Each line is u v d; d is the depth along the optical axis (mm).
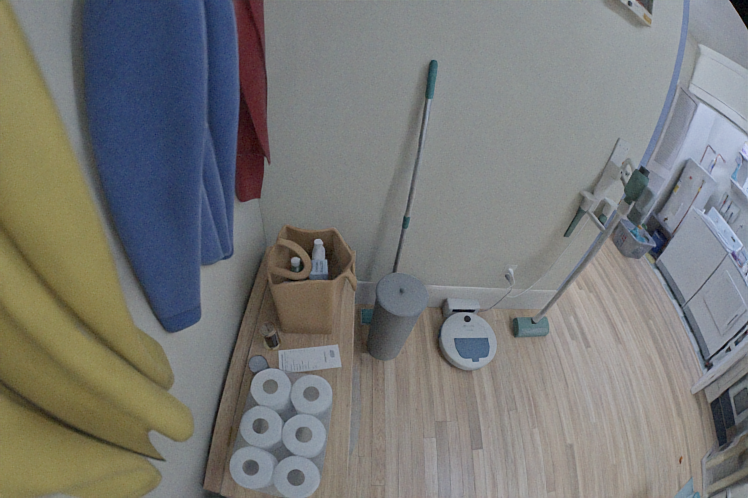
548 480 792
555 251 1147
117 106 222
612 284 1647
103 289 171
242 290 960
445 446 989
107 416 241
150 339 388
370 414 1105
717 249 887
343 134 852
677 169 1461
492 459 921
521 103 687
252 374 773
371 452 986
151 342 384
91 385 176
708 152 1002
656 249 1979
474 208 1024
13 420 71
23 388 117
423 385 1197
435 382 1206
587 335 1335
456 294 1418
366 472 925
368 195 1025
